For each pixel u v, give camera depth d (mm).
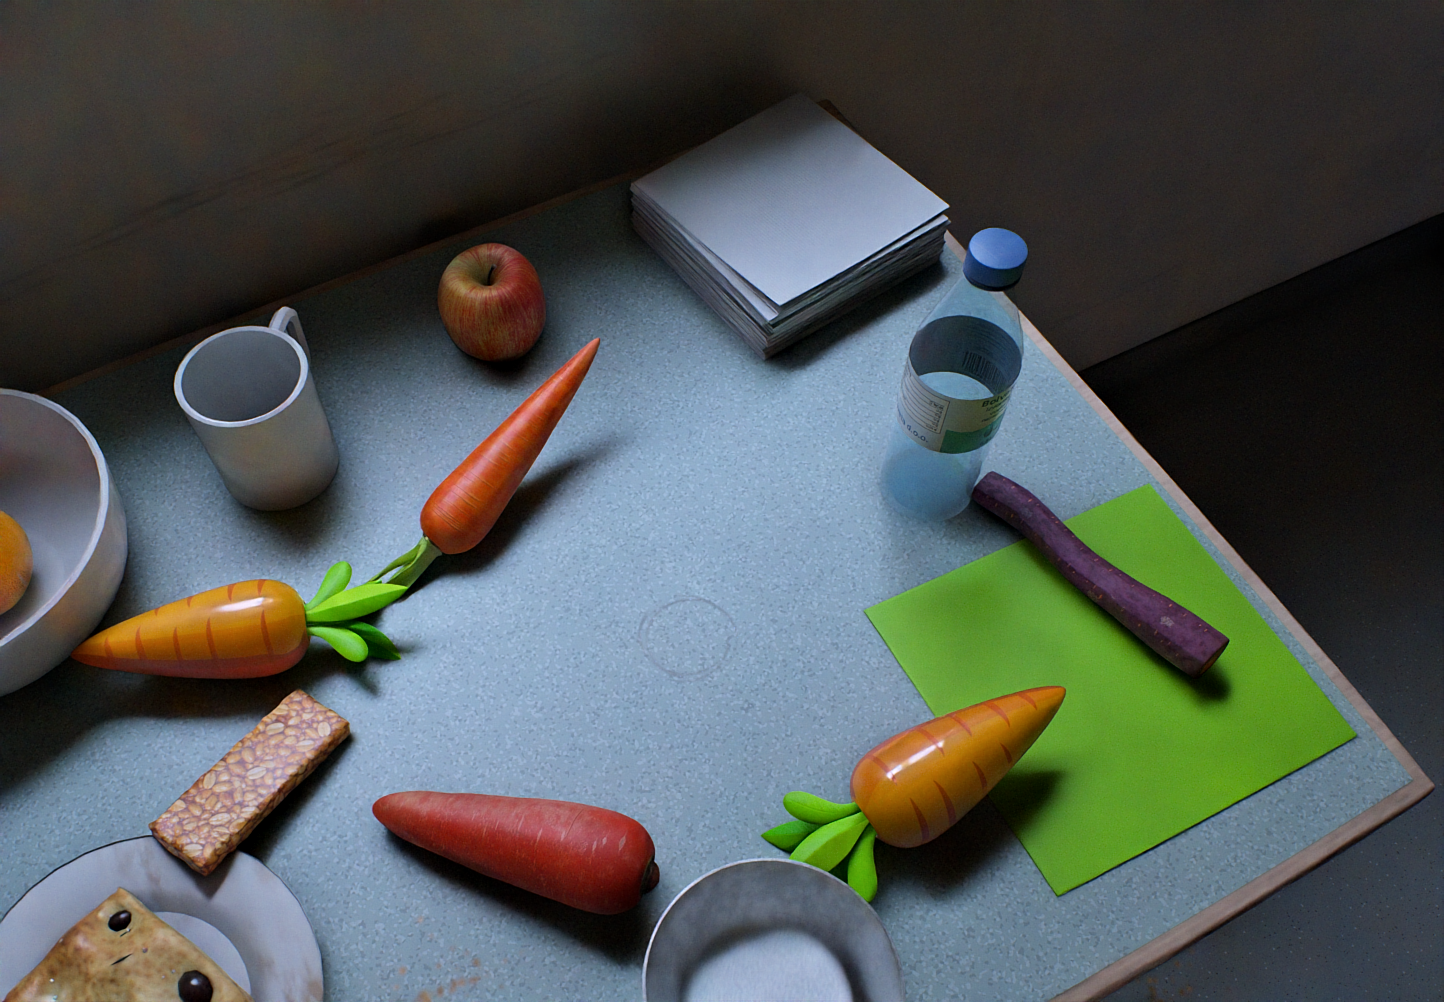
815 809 708
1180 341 1802
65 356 923
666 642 796
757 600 810
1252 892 714
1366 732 761
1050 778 747
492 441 812
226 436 773
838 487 854
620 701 775
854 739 762
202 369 806
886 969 648
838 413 885
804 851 692
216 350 806
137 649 743
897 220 912
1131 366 1790
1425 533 1711
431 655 793
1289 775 748
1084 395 891
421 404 892
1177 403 1823
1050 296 1540
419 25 847
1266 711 767
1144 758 753
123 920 666
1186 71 1299
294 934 691
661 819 738
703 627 801
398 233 982
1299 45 1355
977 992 688
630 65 960
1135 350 1757
